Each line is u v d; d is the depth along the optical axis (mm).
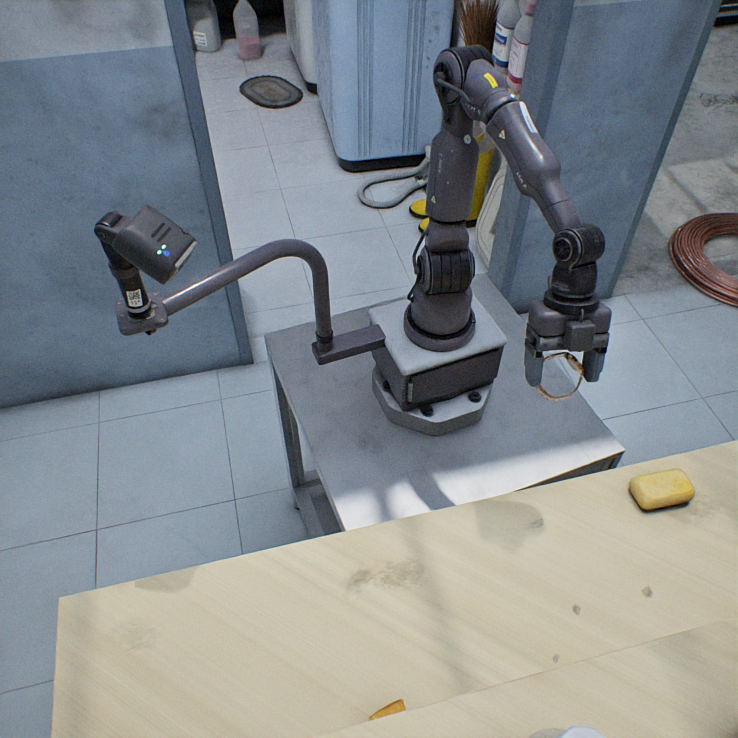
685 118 3529
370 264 2699
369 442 1239
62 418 2163
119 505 1952
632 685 486
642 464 1114
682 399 2240
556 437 1251
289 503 1961
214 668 890
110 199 1737
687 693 483
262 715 852
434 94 2909
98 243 1824
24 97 1500
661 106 1968
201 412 2185
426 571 984
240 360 2308
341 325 1446
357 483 1180
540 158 813
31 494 1974
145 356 2180
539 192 827
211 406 2202
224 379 2281
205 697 866
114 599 952
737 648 504
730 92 3732
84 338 2058
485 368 1215
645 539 1022
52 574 1808
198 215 1840
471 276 1068
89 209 1743
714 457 1124
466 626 930
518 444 1239
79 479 2010
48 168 1634
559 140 1965
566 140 1971
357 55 2712
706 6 1765
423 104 2934
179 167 1720
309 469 2041
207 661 896
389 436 1249
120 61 1495
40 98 1510
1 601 1757
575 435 1254
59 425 2144
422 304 1112
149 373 2242
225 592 960
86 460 2055
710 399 2241
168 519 1923
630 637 922
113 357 2147
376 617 938
